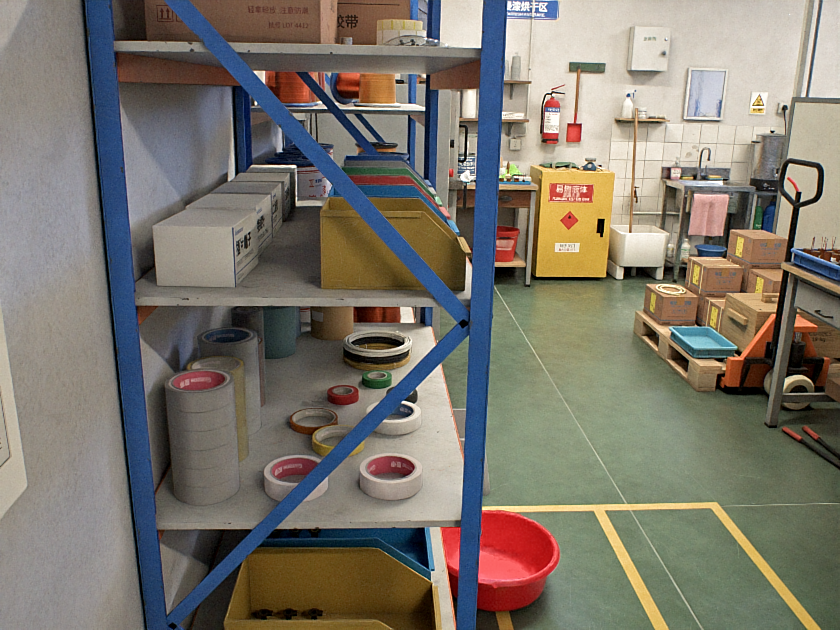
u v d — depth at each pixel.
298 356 1.753
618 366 4.189
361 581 1.396
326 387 1.574
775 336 3.591
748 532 2.599
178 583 1.315
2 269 0.684
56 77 0.798
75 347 0.858
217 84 1.502
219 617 1.402
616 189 6.368
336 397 1.484
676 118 6.229
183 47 0.888
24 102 0.724
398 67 1.342
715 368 3.818
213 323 1.611
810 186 4.268
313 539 1.400
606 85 6.120
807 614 2.179
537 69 6.053
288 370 1.664
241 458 1.253
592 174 5.844
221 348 1.282
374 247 1.016
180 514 1.092
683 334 4.237
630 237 6.022
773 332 3.597
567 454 3.151
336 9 1.481
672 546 2.513
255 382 1.340
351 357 1.688
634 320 5.055
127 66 0.948
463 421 2.929
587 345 4.530
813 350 3.757
